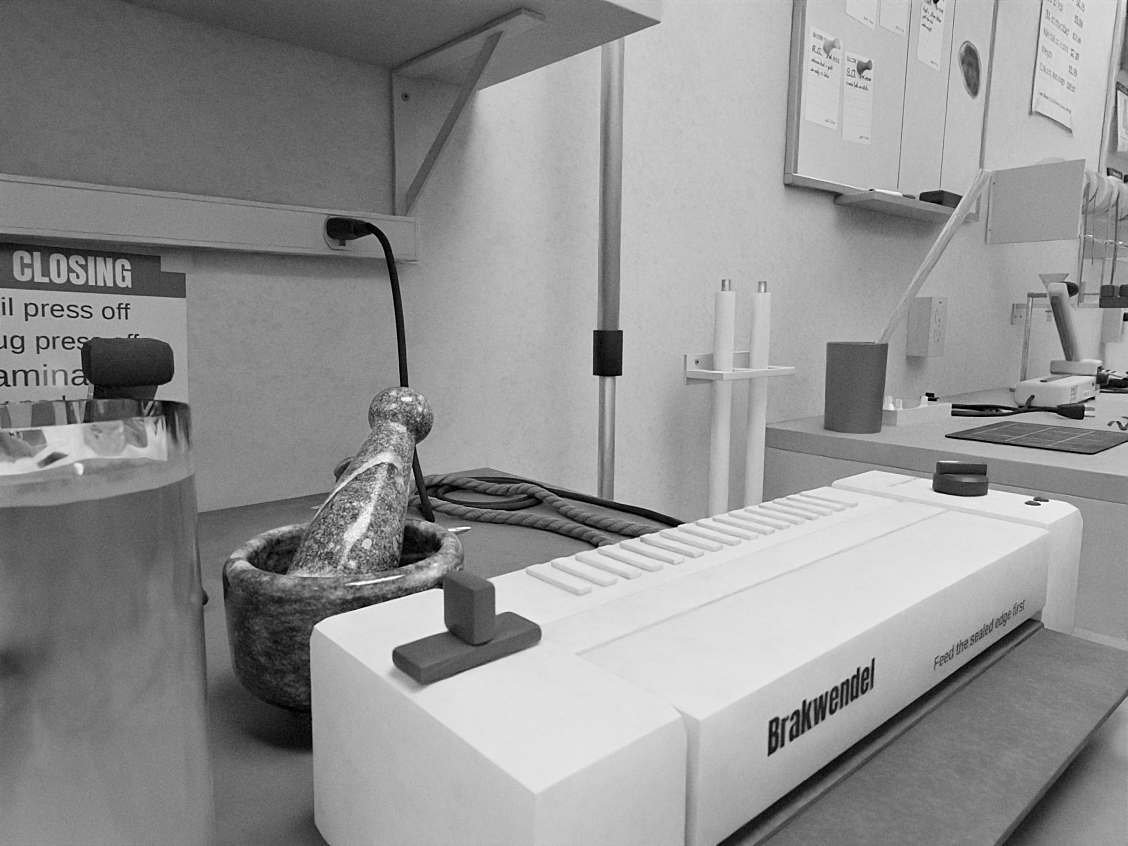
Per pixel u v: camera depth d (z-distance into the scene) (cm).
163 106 60.0
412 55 67.9
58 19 55.2
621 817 16.6
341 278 71.0
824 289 127.6
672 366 103.8
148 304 60.3
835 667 22.4
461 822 16.9
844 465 107.2
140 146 59.2
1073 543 37.1
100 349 34.9
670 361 103.4
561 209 87.8
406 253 71.8
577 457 93.6
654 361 101.2
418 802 18.3
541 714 17.6
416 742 18.2
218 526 60.3
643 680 20.1
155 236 57.7
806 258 123.0
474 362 82.0
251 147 64.6
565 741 16.5
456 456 81.7
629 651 21.8
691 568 29.0
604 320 82.0
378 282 73.5
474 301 81.1
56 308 56.4
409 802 18.7
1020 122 175.3
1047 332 202.8
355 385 73.1
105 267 58.2
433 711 18.1
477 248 80.7
